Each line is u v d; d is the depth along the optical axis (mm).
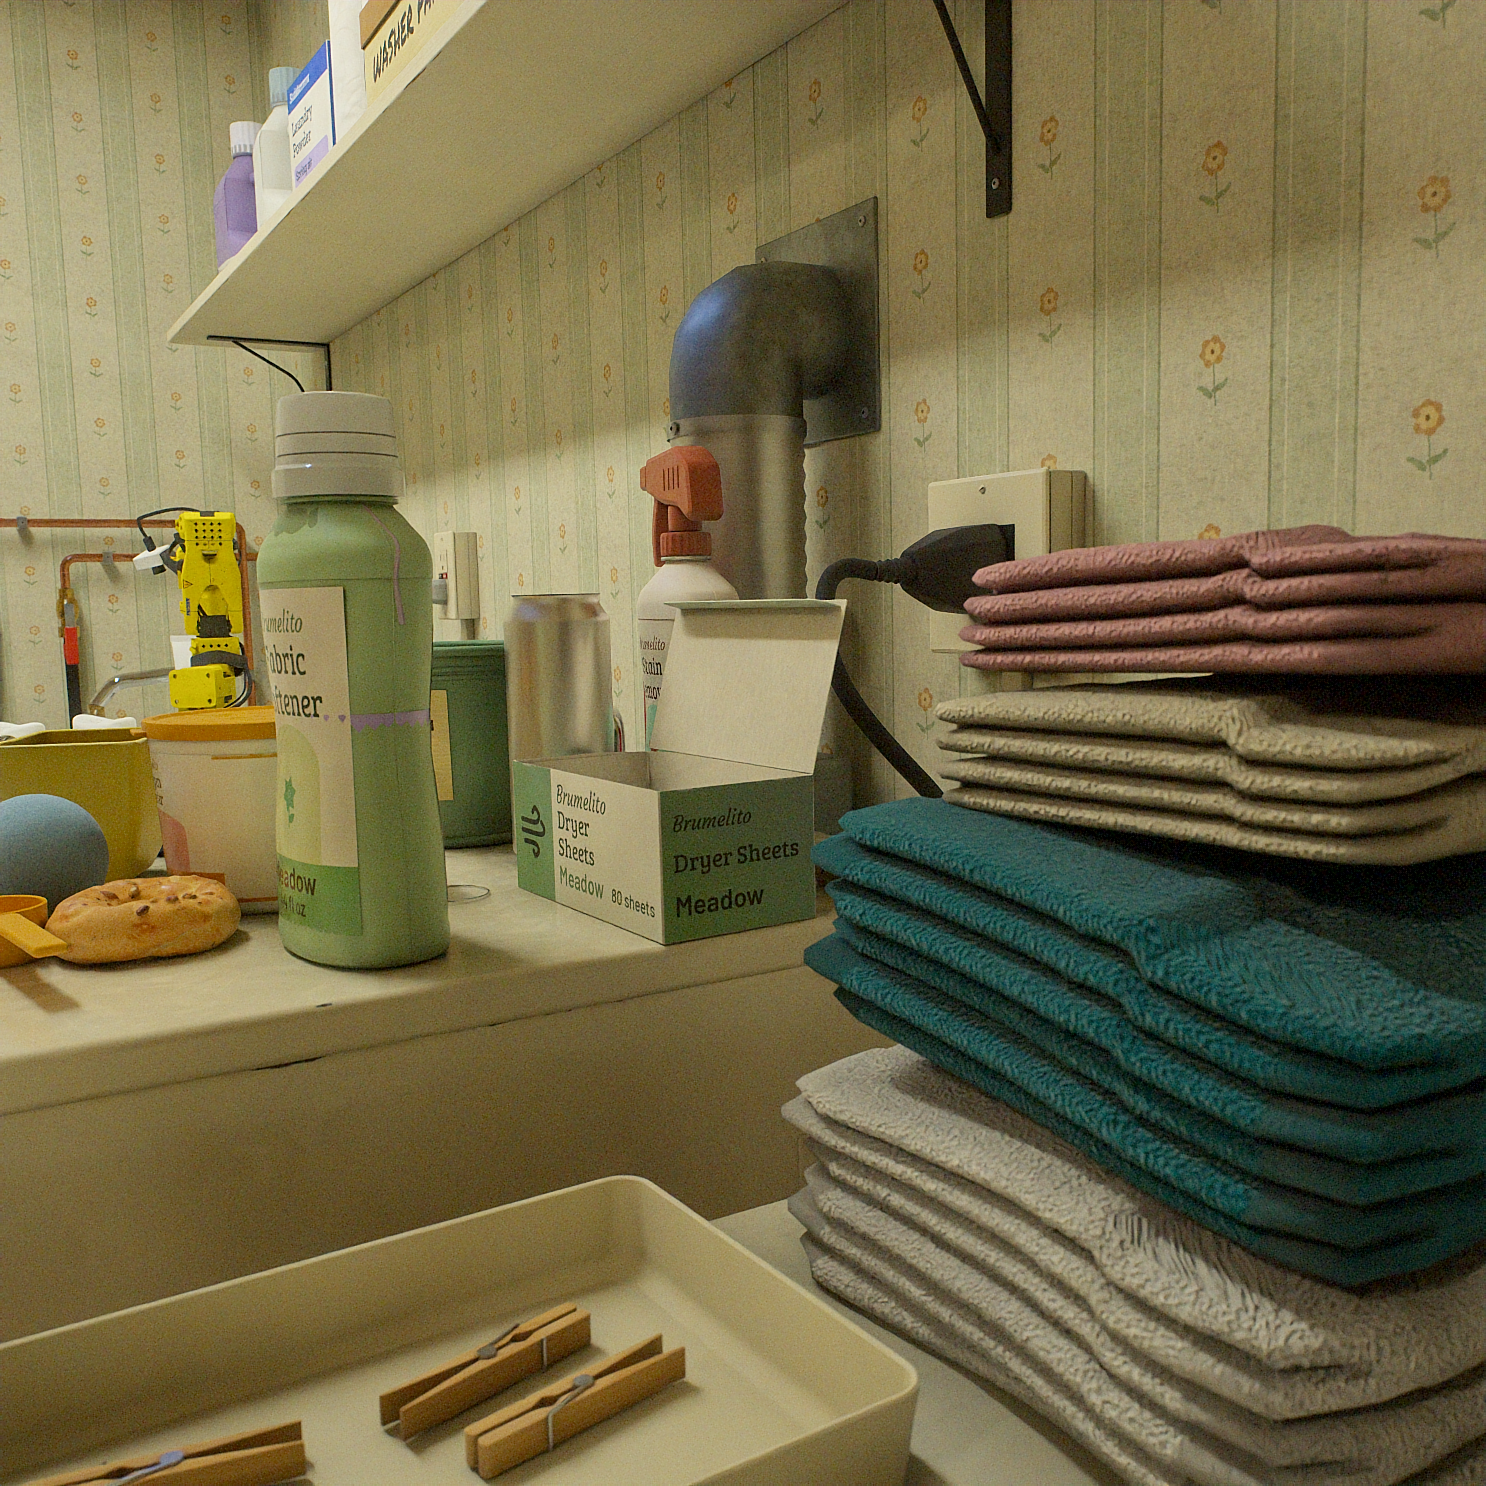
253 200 2145
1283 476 743
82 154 2424
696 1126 674
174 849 750
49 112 2393
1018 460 917
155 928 645
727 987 677
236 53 2538
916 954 455
